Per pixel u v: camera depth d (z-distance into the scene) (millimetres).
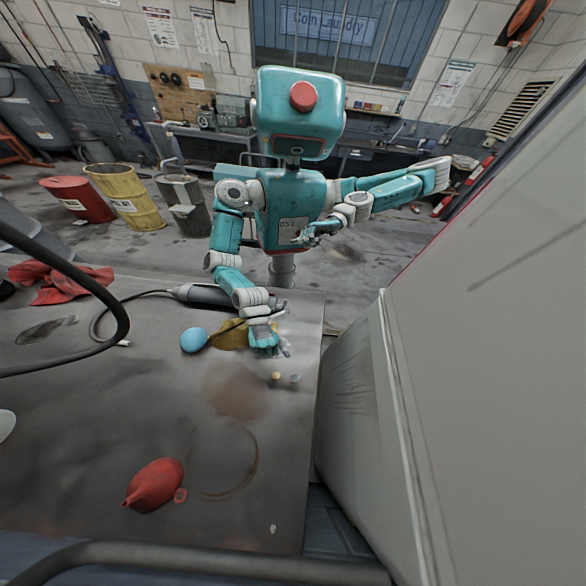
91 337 484
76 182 1918
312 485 651
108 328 515
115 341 399
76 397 405
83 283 282
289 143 376
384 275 2108
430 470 207
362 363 445
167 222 2400
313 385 468
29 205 2358
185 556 222
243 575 218
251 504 328
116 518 304
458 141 2925
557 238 145
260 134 362
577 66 1877
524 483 133
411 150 2793
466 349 198
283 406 431
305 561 230
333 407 581
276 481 349
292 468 363
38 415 380
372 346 414
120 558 216
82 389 416
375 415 340
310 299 655
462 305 215
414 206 3427
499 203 198
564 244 141
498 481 147
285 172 478
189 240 2193
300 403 439
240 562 223
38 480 323
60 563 197
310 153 409
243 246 2216
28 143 3053
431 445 213
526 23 1906
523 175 181
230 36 2295
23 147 3213
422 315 277
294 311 614
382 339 377
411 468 239
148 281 639
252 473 353
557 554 112
